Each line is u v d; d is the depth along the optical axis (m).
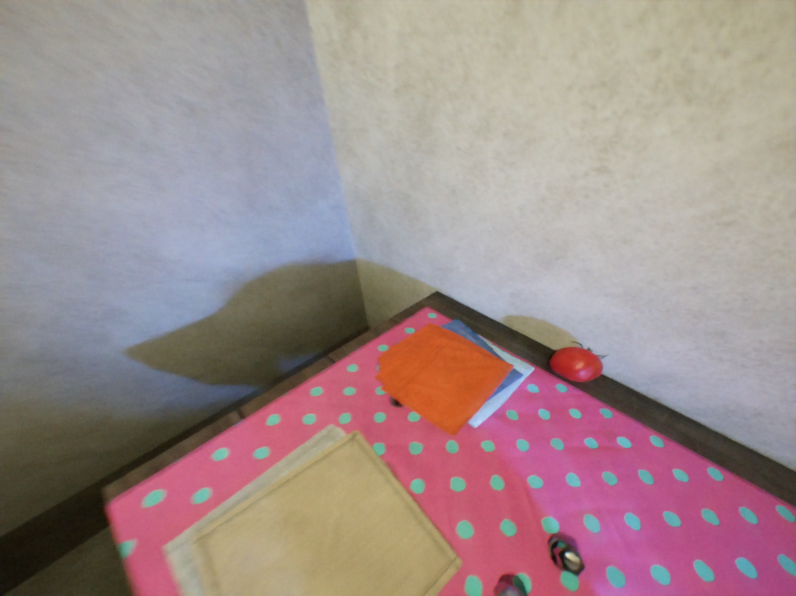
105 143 0.225
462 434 0.273
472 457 0.257
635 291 0.241
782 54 0.121
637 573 0.201
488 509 0.227
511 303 0.361
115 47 0.195
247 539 0.202
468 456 0.258
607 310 0.274
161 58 0.212
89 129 0.214
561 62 0.167
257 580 0.187
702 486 0.249
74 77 0.192
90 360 0.352
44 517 0.516
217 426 0.267
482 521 0.220
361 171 0.364
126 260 0.297
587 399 0.311
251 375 0.648
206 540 0.201
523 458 0.259
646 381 0.308
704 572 0.204
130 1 0.186
